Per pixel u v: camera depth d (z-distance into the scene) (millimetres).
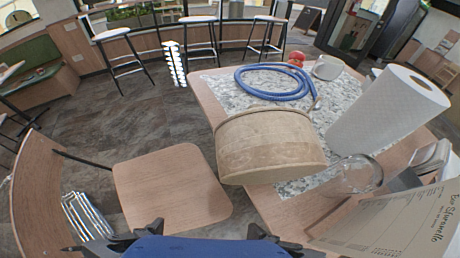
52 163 322
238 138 195
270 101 430
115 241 84
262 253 76
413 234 80
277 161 164
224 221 829
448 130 1423
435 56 2220
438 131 1390
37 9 673
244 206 894
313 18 2846
